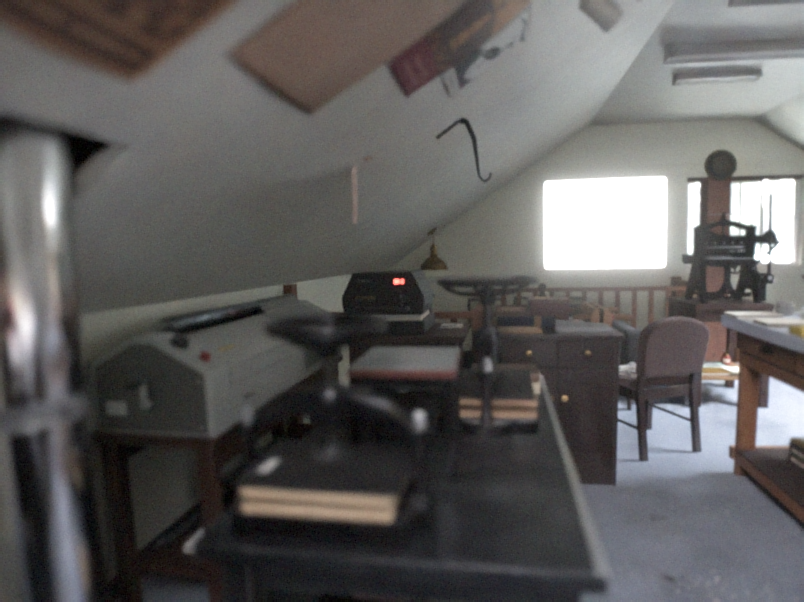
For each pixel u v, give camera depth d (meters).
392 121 1.876
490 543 1.065
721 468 2.742
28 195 0.886
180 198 1.392
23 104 0.777
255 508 1.123
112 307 1.791
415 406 2.055
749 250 3.841
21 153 0.874
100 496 1.744
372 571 1.022
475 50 1.700
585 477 2.622
